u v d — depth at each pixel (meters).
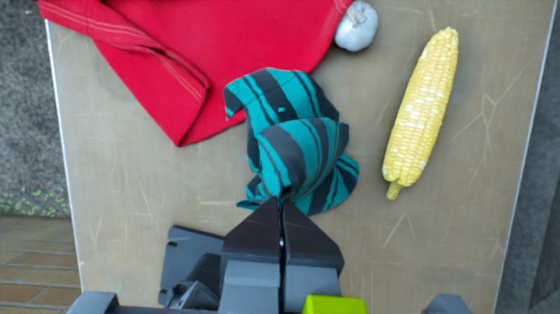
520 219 0.407
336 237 0.332
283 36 0.288
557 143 0.357
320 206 0.304
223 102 0.305
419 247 0.328
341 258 0.108
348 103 0.301
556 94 0.359
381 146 0.308
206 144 0.321
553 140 0.362
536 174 0.384
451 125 0.298
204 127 0.312
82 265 0.365
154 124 0.320
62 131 0.330
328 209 0.326
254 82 0.273
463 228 0.319
